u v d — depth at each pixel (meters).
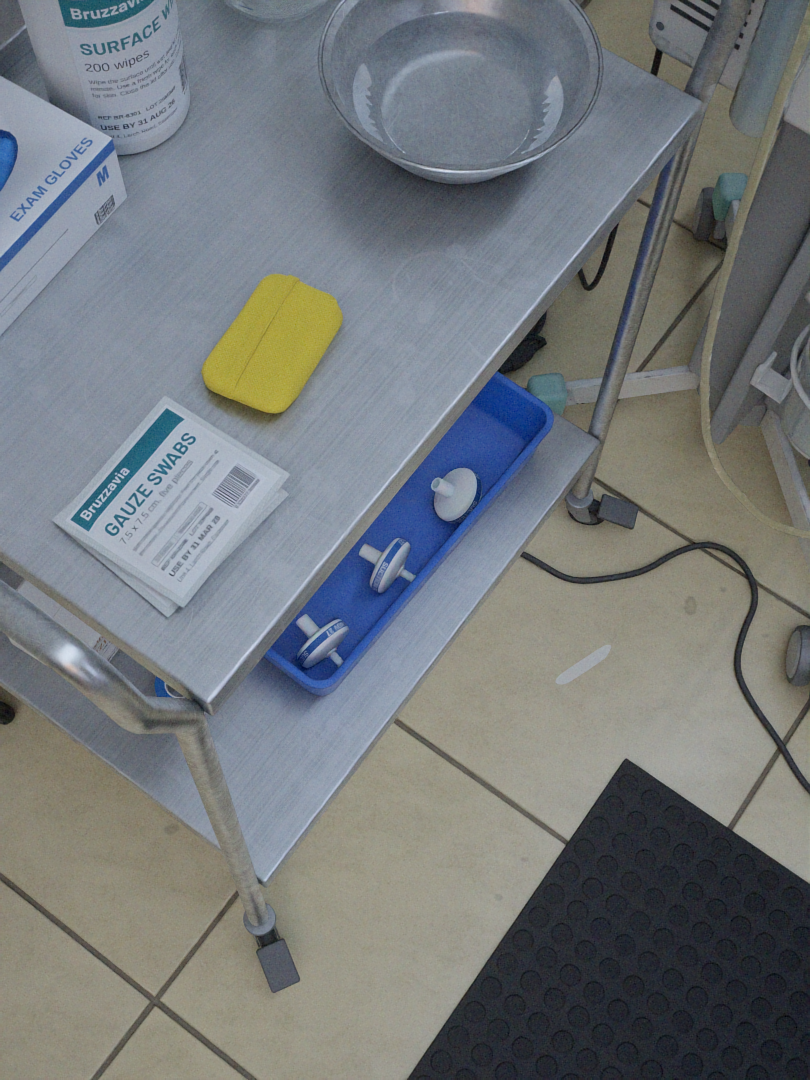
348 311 0.989
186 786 1.413
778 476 1.738
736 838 1.637
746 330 1.606
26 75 1.072
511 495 1.555
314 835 1.635
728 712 1.706
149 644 0.883
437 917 1.599
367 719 1.445
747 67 1.104
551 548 1.793
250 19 1.099
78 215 0.980
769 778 1.673
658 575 1.780
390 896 1.608
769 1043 1.544
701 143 2.069
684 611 1.760
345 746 1.433
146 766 1.421
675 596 1.768
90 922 1.590
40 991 1.558
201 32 1.093
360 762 1.443
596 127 1.061
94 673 0.750
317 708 1.449
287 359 0.948
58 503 0.923
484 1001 1.557
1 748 1.672
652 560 1.788
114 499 0.909
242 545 0.912
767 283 1.521
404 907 1.603
